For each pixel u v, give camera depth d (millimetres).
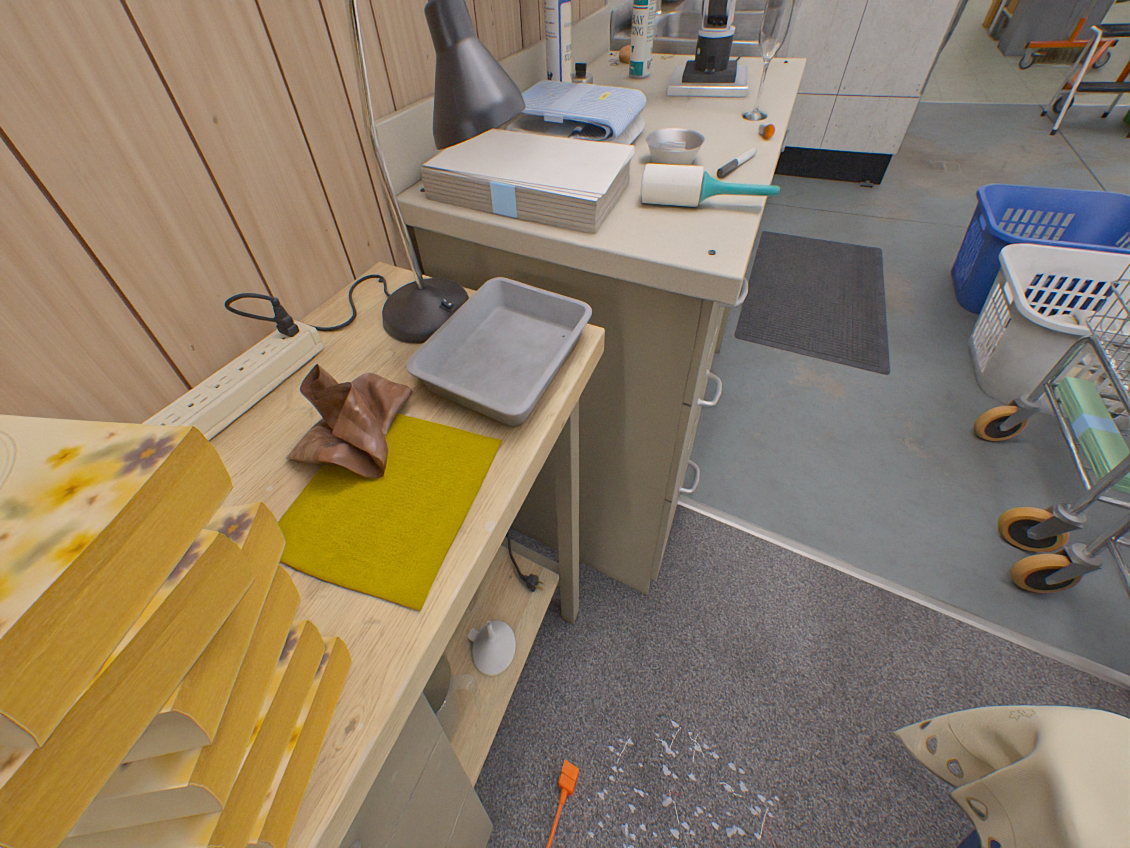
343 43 723
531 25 1177
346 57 732
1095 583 1294
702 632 1216
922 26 2564
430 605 431
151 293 572
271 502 515
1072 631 1216
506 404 601
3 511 209
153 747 254
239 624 283
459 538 476
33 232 481
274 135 658
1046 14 4429
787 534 1398
